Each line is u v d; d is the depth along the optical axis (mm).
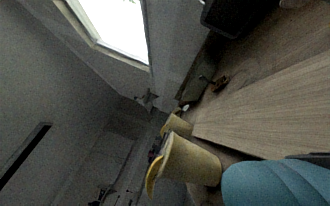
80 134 1854
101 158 1917
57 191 1862
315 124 77
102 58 1083
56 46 1031
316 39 113
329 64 82
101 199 1858
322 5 121
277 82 119
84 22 787
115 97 2520
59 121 1373
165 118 2690
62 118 1398
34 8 732
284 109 101
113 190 2045
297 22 143
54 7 654
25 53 854
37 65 952
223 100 222
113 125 2408
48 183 1599
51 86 1126
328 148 67
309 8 135
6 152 983
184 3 393
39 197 1542
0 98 821
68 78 1266
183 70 777
